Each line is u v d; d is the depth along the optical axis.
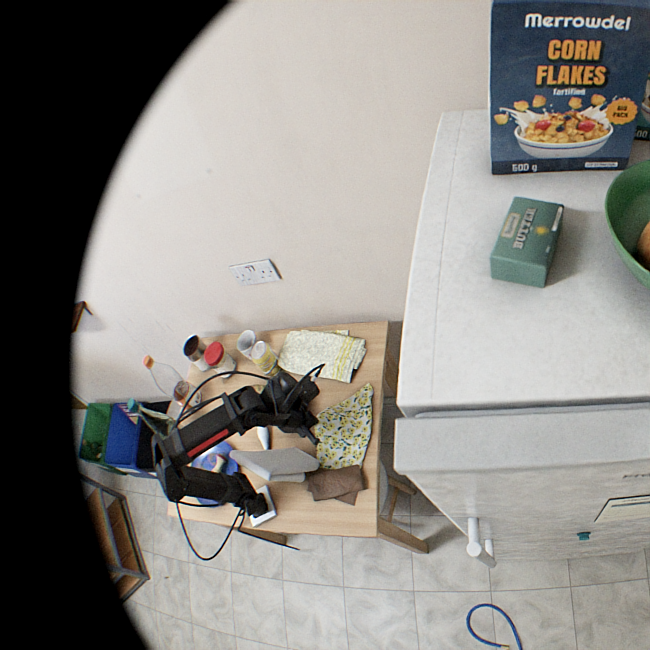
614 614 1.654
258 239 0.888
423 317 0.488
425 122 0.730
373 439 1.097
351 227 0.936
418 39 0.568
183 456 0.609
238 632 1.346
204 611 1.338
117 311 0.921
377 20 0.512
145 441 1.421
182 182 0.651
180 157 0.593
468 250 0.533
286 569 1.531
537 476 0.478
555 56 0.439
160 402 1.467
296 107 0.616
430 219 0.550
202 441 0.647
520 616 1.612
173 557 1.402
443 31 0.565
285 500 0.989
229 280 0.984
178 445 0.600
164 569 1.359
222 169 0.673
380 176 0.824
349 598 1.536
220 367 1.041
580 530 0.919
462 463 0.429
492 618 1.594
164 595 1.299
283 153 0.700
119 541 1.278
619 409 0.473
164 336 1.119
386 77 0.621
